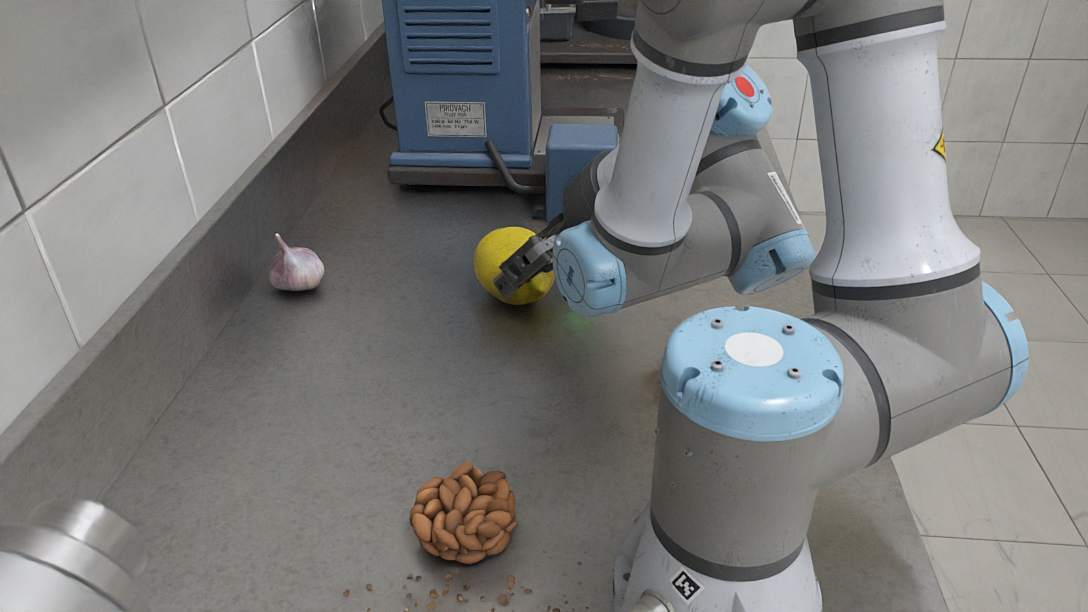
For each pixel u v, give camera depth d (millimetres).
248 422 685
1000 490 1647
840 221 454
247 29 873
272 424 682
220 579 553
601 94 1331
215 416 693
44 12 563
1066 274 2312
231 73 841
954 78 2380
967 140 2477
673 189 480
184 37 746
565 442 654
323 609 531
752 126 571
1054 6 2244
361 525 589
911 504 1623
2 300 534
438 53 960
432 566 557
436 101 999
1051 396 1880
